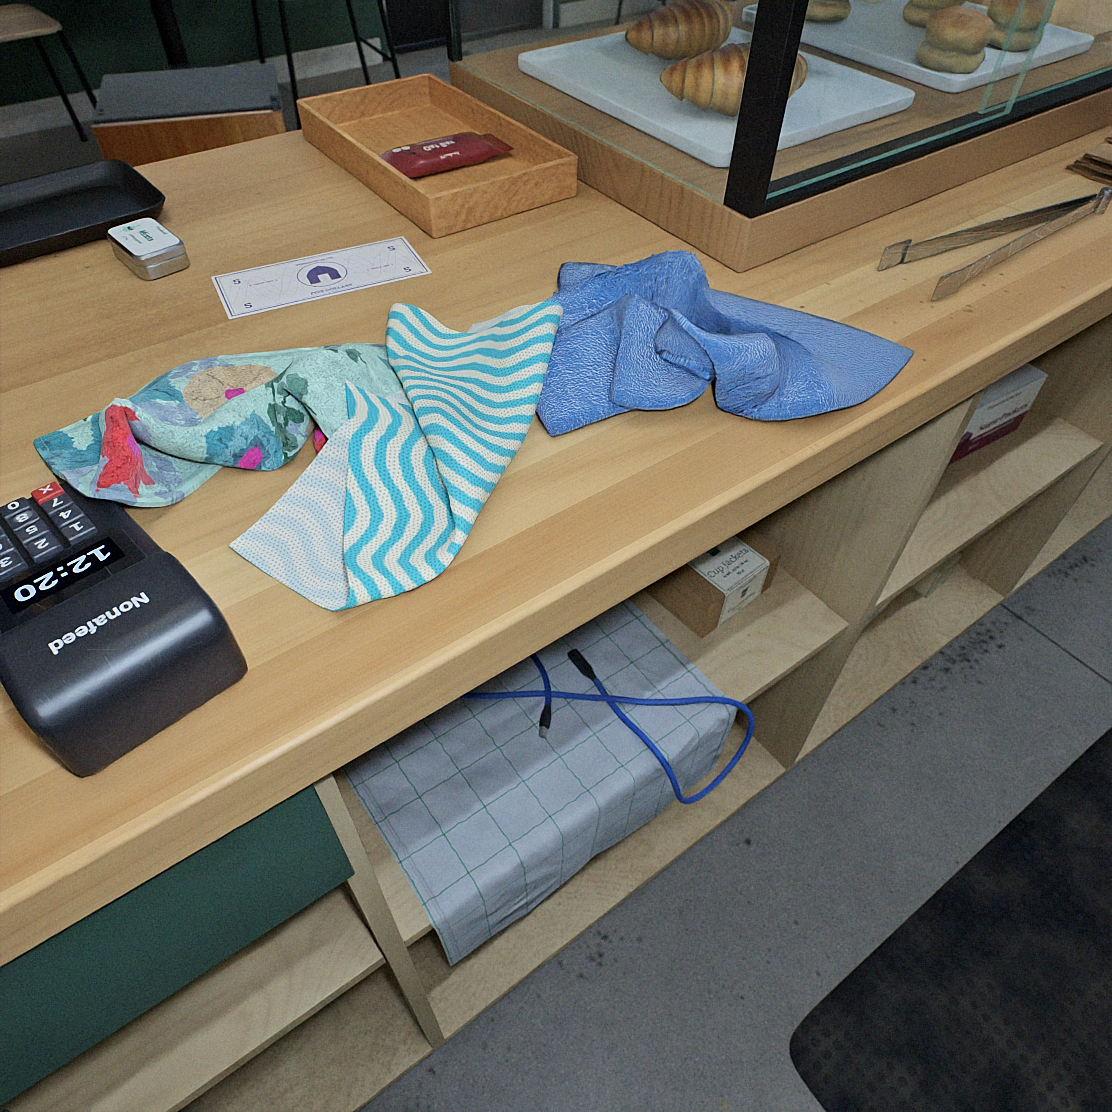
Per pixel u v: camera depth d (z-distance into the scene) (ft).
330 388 1.422
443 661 1.235
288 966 2.225
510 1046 3.455
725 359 1.522
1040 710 4.644
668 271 1.703
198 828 1.116
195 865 1.238
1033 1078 3.382
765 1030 3.514
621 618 3.068
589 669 2.864
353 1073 3.052
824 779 4.325
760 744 4.030
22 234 2.095
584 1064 3.415
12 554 1.212
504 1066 3.404
